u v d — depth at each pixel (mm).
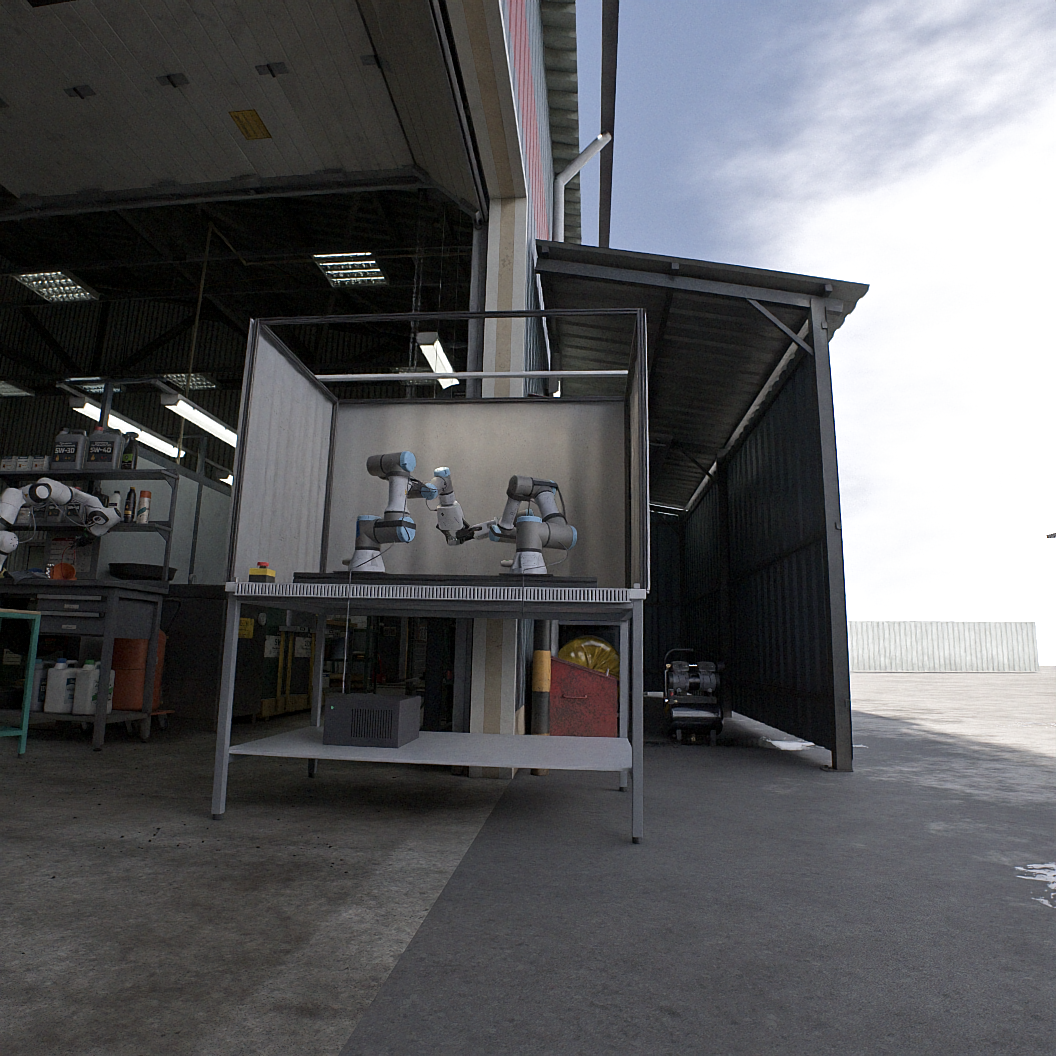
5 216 4100
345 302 10156
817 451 3849
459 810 2513
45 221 9925
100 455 4066
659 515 10045
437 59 2691
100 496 4010
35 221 9951
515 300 3604
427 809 2514
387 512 2373
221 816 2243
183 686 4549
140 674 4161
